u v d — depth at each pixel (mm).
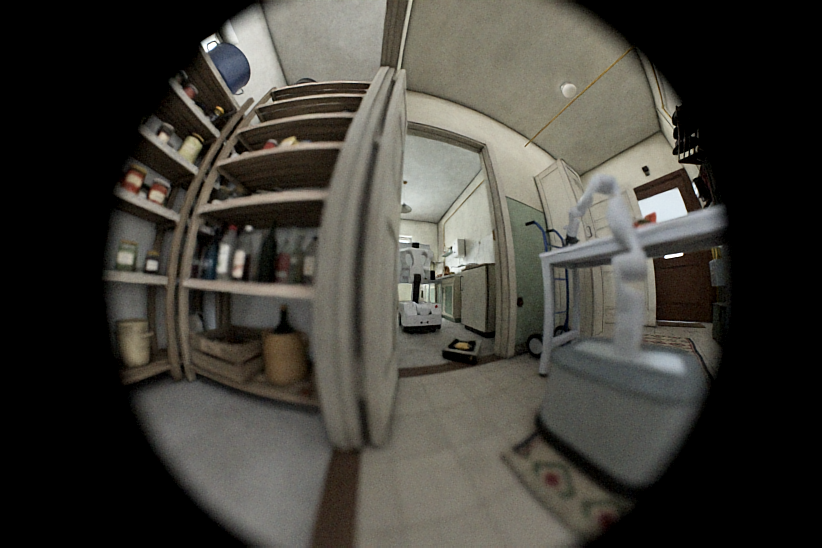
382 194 394
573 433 184
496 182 1103
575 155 1407
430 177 2696
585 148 1195
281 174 583
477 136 1160
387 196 449
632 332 185
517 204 1153
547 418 285
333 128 583
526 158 1345
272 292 397
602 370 203
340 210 358
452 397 598
